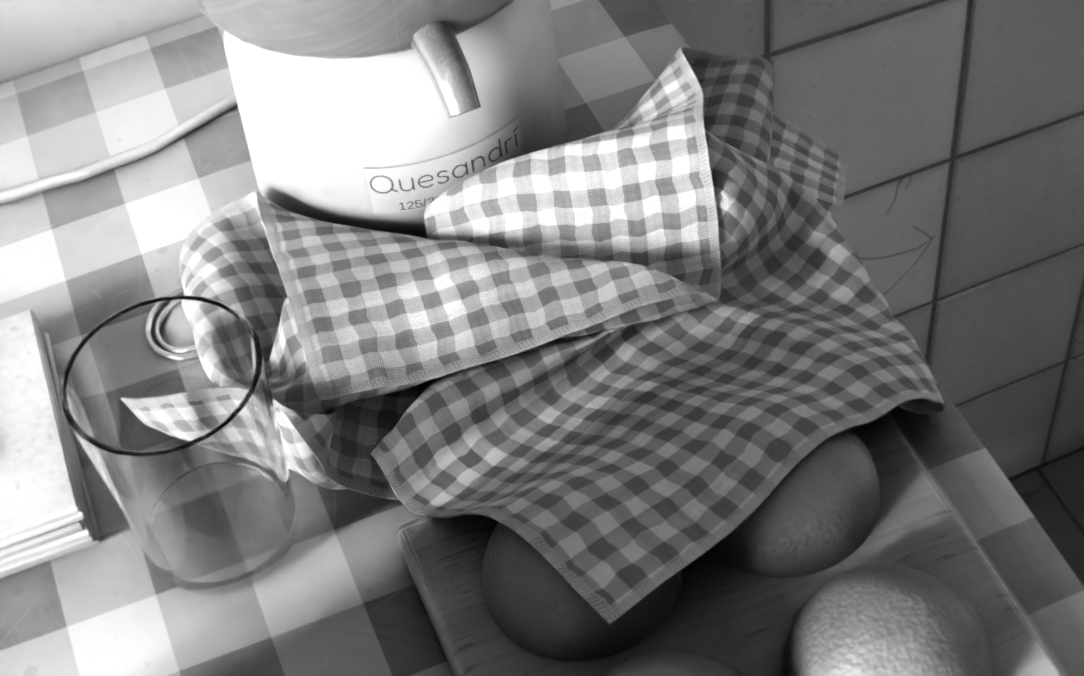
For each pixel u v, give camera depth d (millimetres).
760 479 584
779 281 702
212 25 858
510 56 680
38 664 615
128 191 781
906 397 615
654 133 685
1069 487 1527
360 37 626
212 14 649
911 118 1136
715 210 677
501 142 699
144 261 749
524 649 586
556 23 832
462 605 601
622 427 630
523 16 682
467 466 647
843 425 597
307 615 620
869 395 615
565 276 657
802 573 595
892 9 1056
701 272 668
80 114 822
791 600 589
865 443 631
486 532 620
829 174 761
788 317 671
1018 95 1162
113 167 789
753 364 652
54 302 738
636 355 677
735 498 583
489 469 643
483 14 639
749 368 650
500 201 688
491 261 666
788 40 1042
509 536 587
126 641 619
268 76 675
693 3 991
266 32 634
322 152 687
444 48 622
